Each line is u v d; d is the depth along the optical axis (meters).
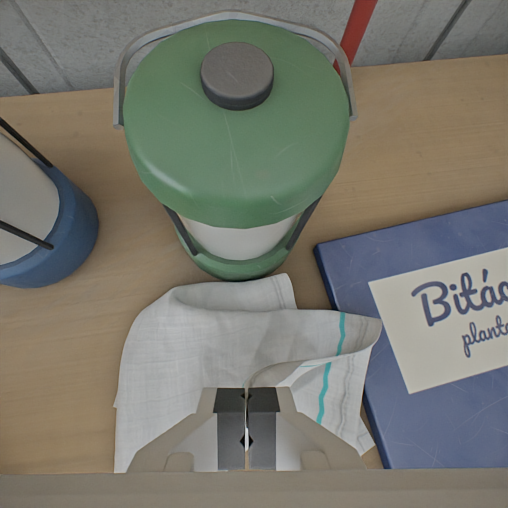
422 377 0.177
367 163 0.235
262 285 0.184
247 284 0.185
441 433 0.168
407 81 0.260
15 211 0.141
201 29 0.101
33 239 0.152
